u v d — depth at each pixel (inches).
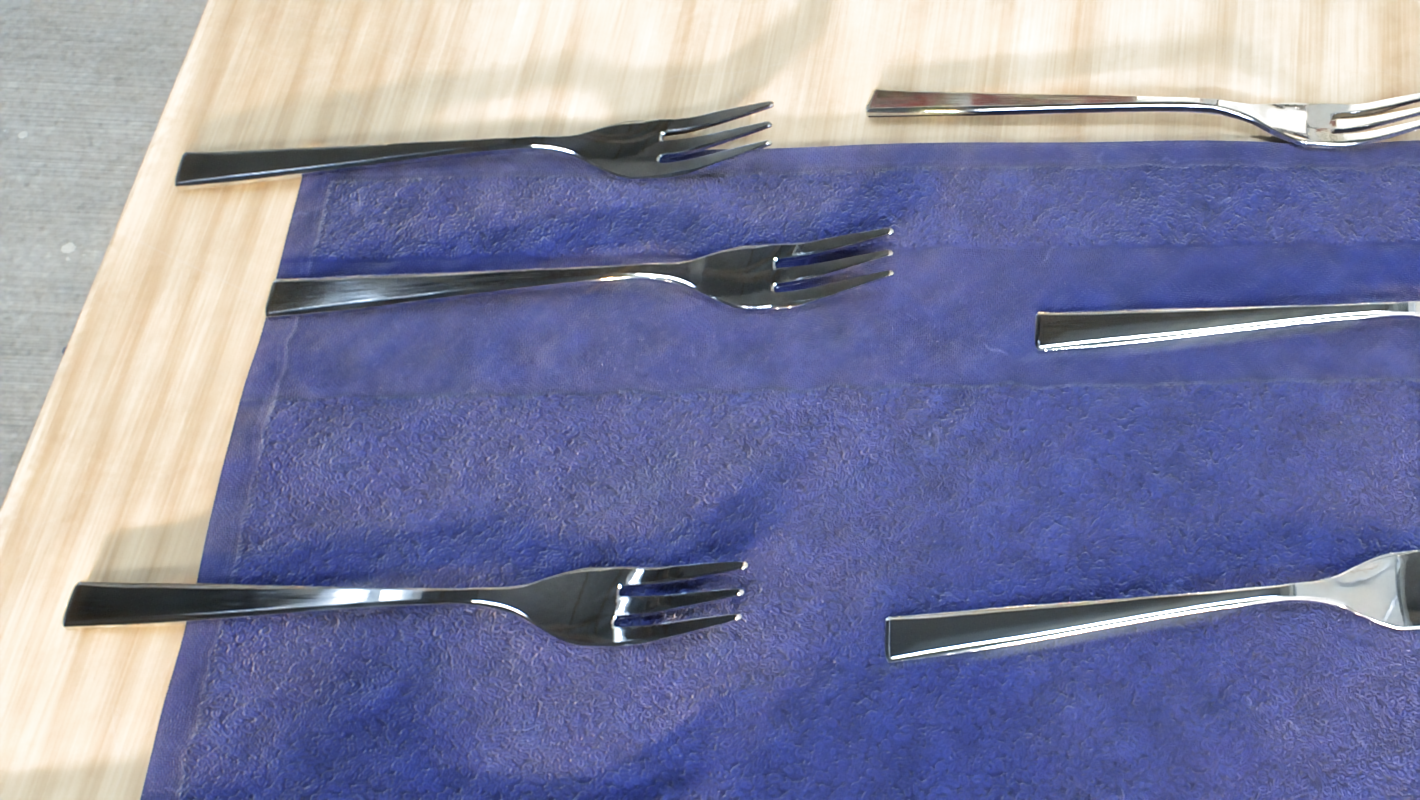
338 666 17.63
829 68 21.47
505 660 17.69
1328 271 20.01
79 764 17.29
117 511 18.56
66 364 19.37
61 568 18.25
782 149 20.68
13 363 58.94
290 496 18.49
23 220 61.59
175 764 17.14
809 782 17.15
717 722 17.43
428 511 18.44
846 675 17.66
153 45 65.29
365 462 18.69
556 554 18.23
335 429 18.87
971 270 19.93
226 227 20.24
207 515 18.56
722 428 18.95
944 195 20.41
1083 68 21.54
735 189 20.41
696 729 17.39
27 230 61.40
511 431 18.89
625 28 21.70
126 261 20.00
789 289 19.77
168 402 19.17
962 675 17.69
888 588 18.11
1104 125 21.14
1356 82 21.51
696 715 17.46
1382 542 18.45
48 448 18.89
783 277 19.72
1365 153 20.79
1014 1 22.01
